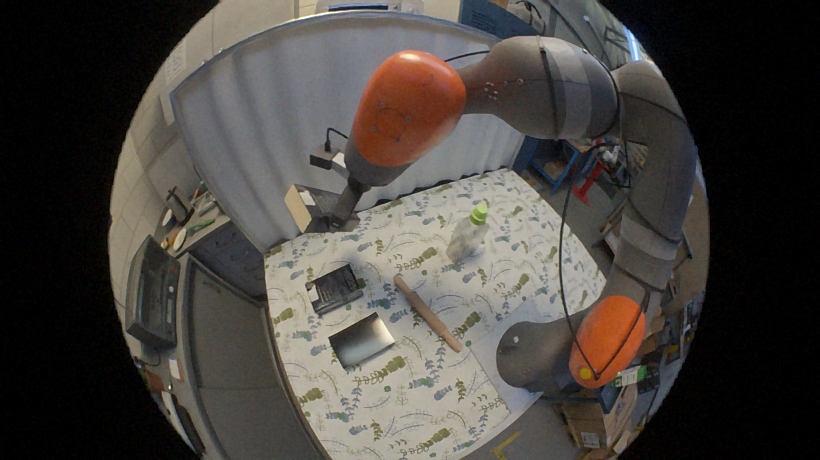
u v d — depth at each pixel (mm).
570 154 2463
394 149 203
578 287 627
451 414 384
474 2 300
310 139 458
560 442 497
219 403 248
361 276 634
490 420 359
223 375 405
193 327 366
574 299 595
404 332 536
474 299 606
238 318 784
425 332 539
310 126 429
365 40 297
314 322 526
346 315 553
